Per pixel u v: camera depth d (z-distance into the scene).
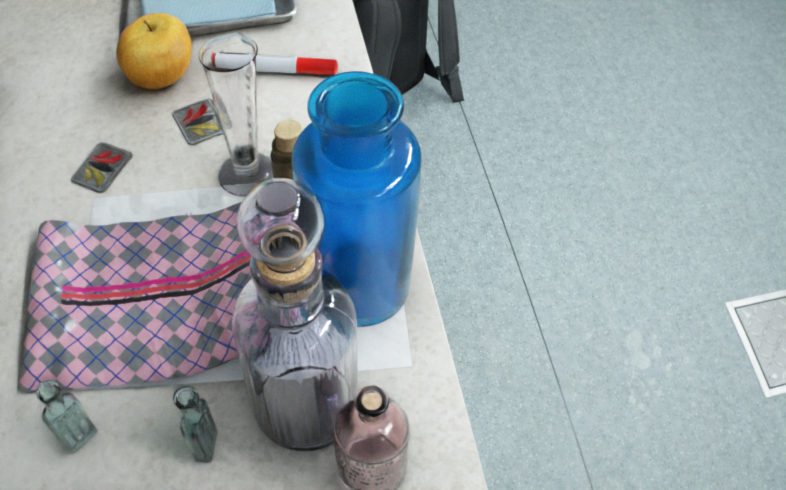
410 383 0.662
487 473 1.553
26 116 0.839
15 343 0.679
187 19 0.918
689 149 2.044
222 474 0.616
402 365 0.671
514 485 1.538
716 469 1.545
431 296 0.710
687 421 1.609
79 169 0.792
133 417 0.642
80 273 0.715
